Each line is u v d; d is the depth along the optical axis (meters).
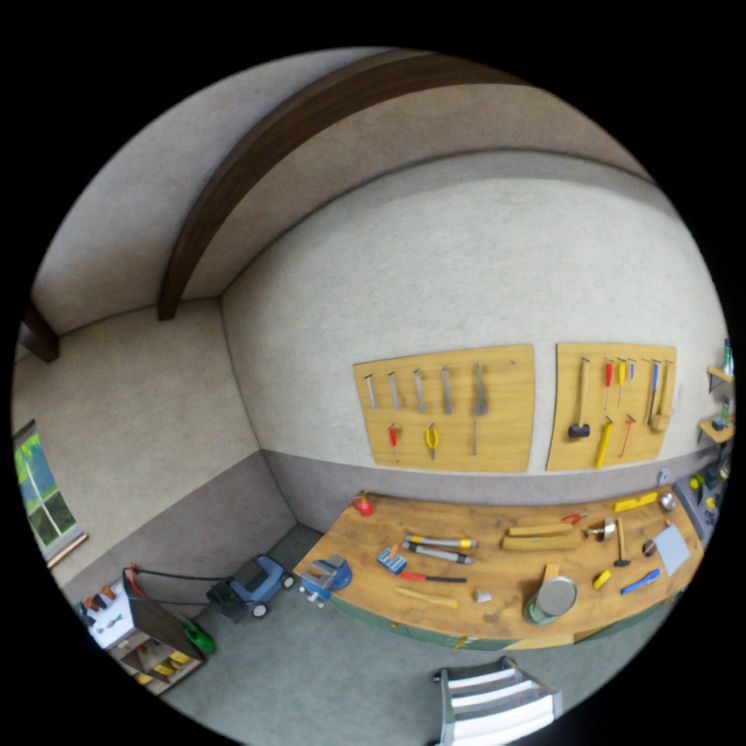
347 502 1.524
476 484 0.957
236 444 1.670
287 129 0.154
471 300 0.688
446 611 0.490
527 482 0.813
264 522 1.813
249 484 1.740
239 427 1.713
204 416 1.402
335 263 0.877
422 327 0.823
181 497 1.110
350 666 0.608
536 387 0.677
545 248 0.446
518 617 0.344
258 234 0.833
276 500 2.000
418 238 0.670
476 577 0.594
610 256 0.275
